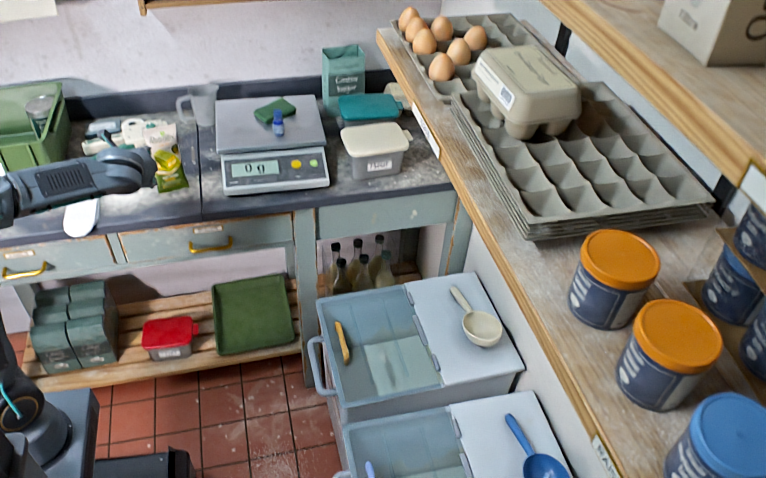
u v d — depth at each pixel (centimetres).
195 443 195.9
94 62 163.2
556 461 127.8
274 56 175.2
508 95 78.7
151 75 170.0
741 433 46.7
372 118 162.2
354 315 171.8
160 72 170.1
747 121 36.9
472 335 150.0
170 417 202.4
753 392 59.4
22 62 157.6
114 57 163.7
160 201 147.4
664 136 91.2
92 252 148.0
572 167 77.9
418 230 231.4
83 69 163.7
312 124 160.0
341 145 168.3
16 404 107.1
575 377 60.3
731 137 36.0
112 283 219.9
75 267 149.9
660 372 53.6
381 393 170.6
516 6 131.7
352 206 160.2
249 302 221.3
